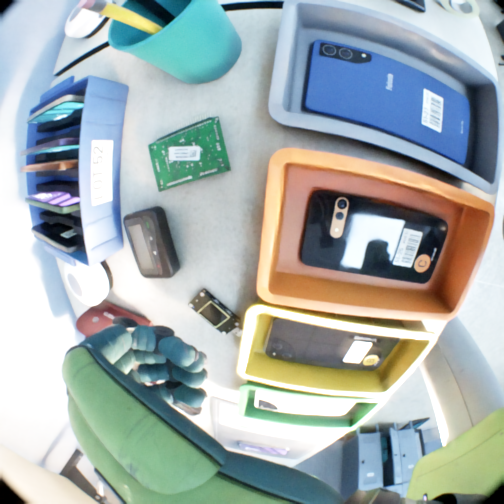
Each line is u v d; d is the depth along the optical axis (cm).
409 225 15.8
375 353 20.5
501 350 102.1
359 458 131.7
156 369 10.6
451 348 26.7
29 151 14.1
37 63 12.5
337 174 16.6
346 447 169.2
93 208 18.4
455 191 10.9
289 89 13.9
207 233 21.7
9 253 20.8
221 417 38.5
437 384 24.7
